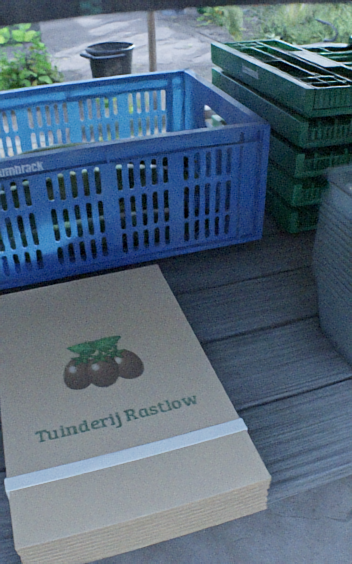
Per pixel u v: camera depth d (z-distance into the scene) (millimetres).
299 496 682
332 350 548
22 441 408
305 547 623
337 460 438
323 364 532
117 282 579
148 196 634
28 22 111
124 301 551
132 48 2049
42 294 565
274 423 474
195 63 2623
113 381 460
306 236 735
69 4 111
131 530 362
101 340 503
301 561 608
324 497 679
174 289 643
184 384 455
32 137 1801
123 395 446
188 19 3822
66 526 349
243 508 391
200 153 622
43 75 2248
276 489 418
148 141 585
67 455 397
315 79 647
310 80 649
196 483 375
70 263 654
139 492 370
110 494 369
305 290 634
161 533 376
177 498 365
